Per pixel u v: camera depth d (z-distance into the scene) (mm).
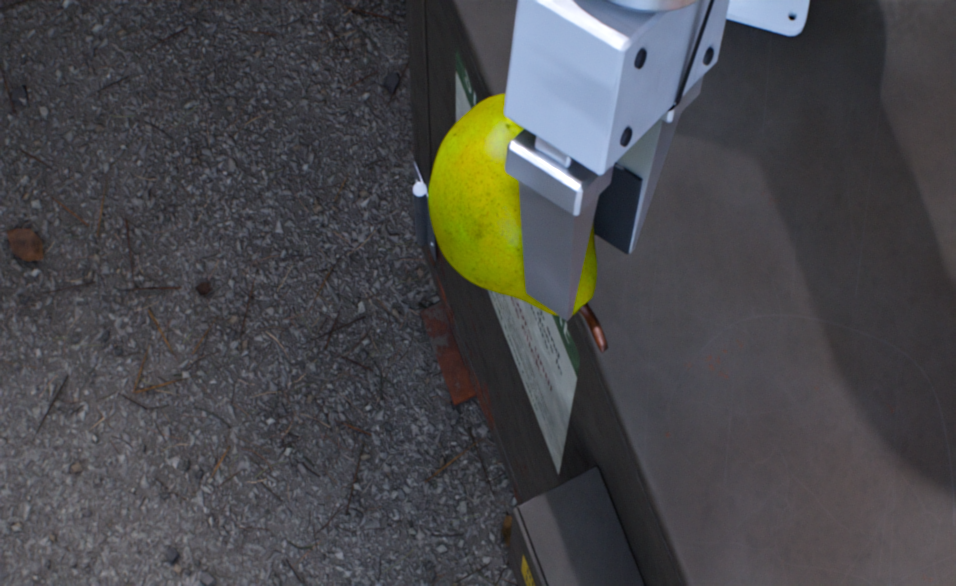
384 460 1901
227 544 1873
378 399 1915
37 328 1928
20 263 1946
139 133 1989
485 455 1906
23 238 1950
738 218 955
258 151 1988
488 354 1553
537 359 1318
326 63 2017
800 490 917
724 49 980
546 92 619
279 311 1941
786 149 966
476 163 682
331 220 1969
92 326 1930
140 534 1873
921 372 936
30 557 1864
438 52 1292
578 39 600
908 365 936
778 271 948
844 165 964
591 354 940
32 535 1870
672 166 961
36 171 1974
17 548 1866
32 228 1957
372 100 2007
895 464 922
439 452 1905
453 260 704
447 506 1891
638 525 1160
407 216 1973
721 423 925
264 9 2032
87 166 1977
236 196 1973
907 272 950
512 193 679
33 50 2011
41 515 1876
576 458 1301
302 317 1940
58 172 1974
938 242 955
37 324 1929
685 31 634
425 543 1880
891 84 978
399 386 1923
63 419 1903
